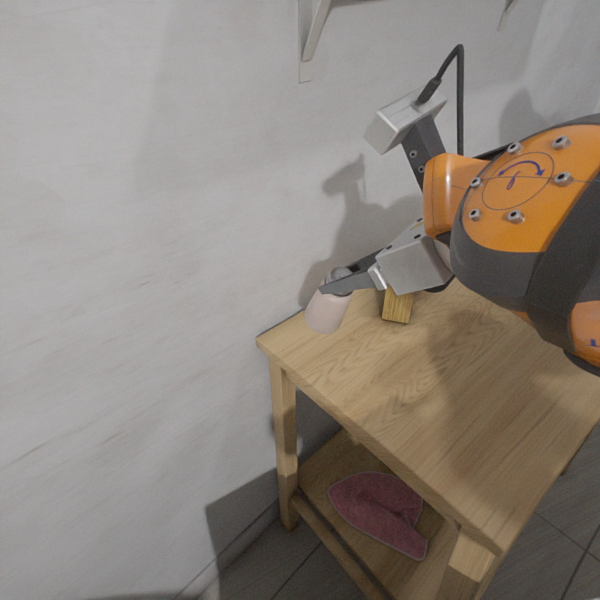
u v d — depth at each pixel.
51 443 0.620
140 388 0.680
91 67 0.447
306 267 0.830
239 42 0.536
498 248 0.202
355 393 0.681
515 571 1.172
